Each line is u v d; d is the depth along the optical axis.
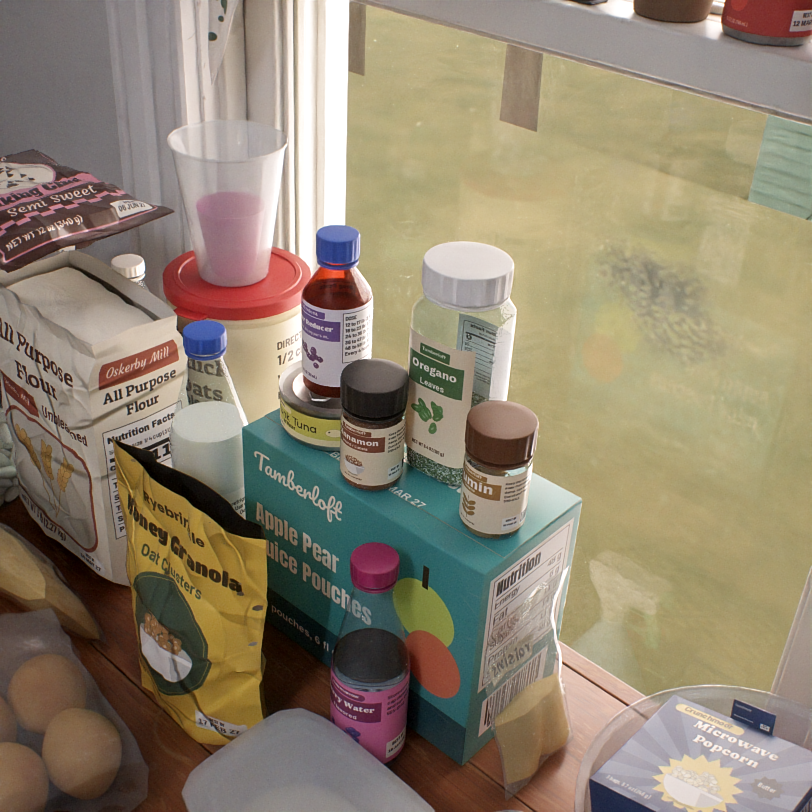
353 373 0.745
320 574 0.841
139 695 0.853
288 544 0.856
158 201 1.183
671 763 0.698
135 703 0.846
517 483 0.710
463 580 0.723
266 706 0.850
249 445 0.839
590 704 0.867
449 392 0.740
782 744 0.701
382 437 0.746
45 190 0.849
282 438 0.827
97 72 1.199
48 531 0.984
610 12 0.800
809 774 0.674
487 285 0.702
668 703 0.751
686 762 0.697
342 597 0.832
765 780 0.674
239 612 0.739
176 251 1.188
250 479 0.857
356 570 0.714
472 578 0.716
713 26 0.778
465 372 0.727
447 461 0.770
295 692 0.863
